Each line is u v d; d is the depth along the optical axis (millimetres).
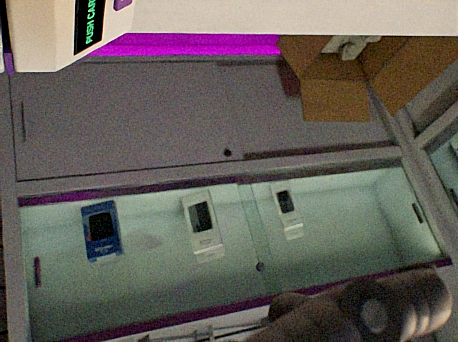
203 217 1474
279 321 107
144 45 1671
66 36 283
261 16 418
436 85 1615
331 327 105
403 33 495
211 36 1721
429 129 1624
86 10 278
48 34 273
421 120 1690
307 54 1488
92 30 297
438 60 1460
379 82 1644
